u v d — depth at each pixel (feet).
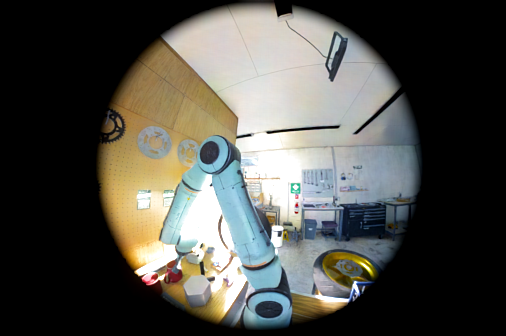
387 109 2.918
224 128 4.064
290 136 7.245
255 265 0.549
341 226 5.954
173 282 0.978
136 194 1.238
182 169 2.254
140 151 1.340
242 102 4.036
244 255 0.606
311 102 3.756
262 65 2.388
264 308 0.428
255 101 3.979
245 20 1.237
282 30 1.425
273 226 6.860
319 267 1.931
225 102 3.989
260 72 2.630
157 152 1.663
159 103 1.623
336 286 1.267
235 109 4.492
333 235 6.360
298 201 8.760
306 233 6.891
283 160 9.920
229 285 1.185
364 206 5.582
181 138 2.218
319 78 2.588
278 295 0.474
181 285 0.981
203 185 0.830
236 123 5.006
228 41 1.675
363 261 1.740
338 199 7.448
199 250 1.800
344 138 6.637
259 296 0.477
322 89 3.000
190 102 2.422
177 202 0.790
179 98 2.077
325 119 4.783
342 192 7.530
